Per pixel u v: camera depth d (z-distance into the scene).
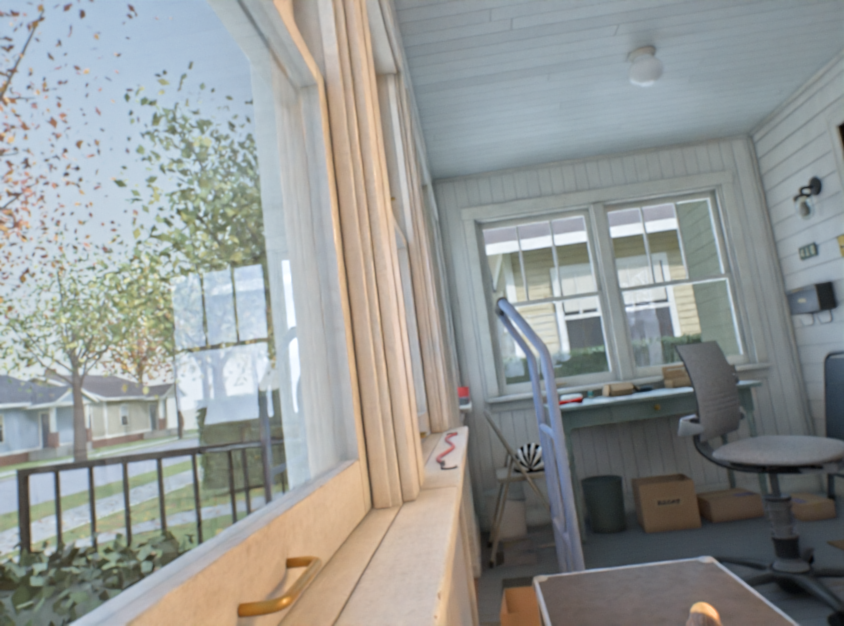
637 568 1.140
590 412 3.273
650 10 2.358
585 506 3.710
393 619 0.397
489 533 3.681
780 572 2.209
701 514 3.396
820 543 2.726
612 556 2.939
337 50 0.855
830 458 2.032
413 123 2.408
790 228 3.605
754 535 2.961
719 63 2.879
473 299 3.945
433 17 2.229
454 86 2.785
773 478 2.275
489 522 3.747
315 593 0.471
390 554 0.554
